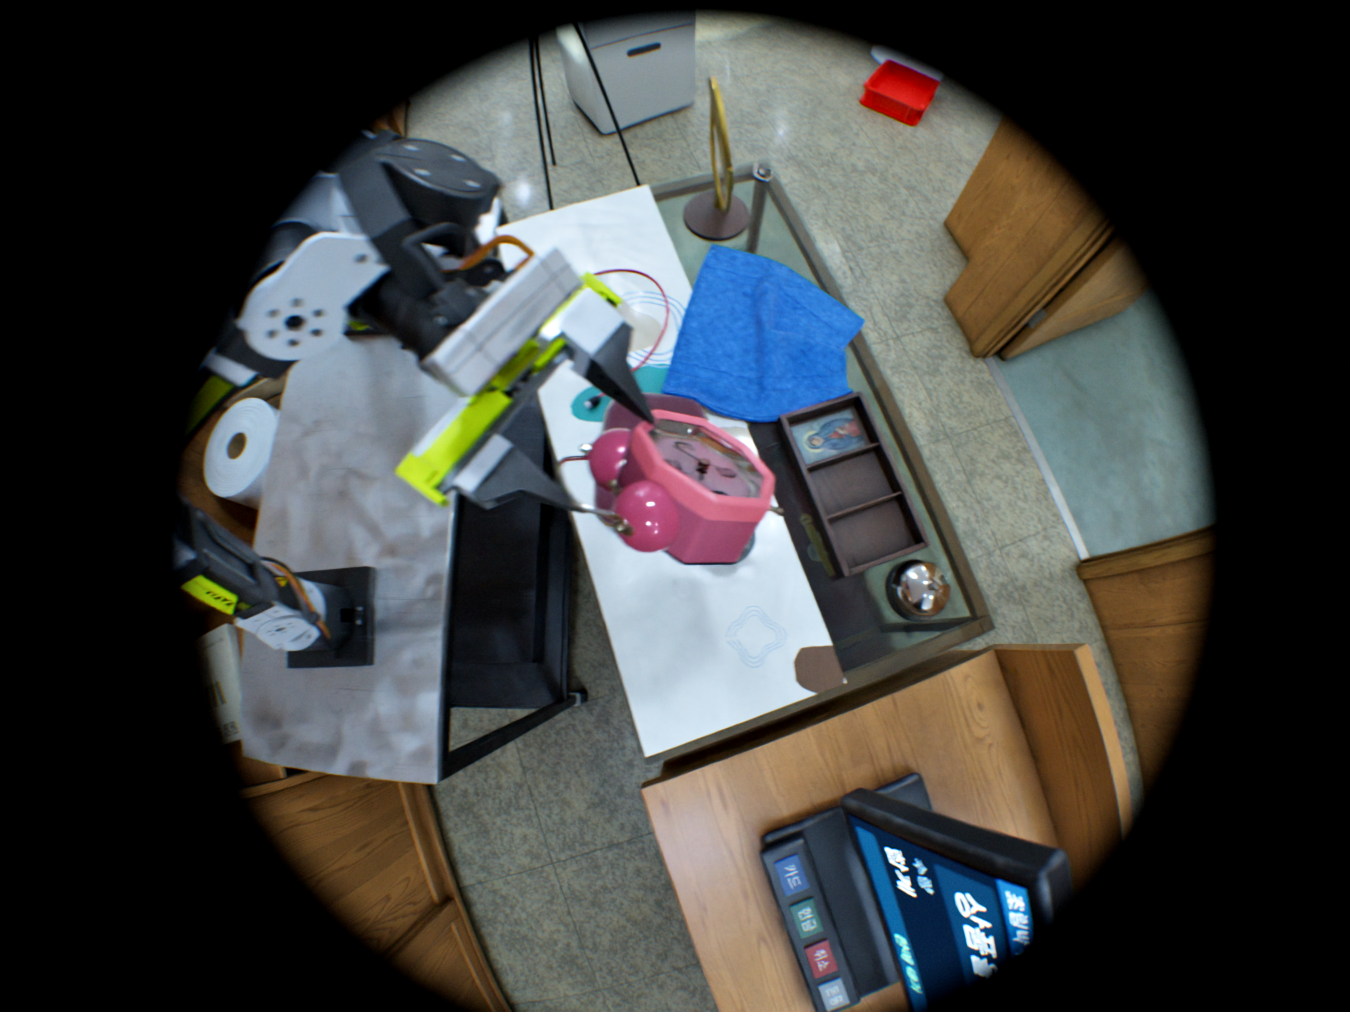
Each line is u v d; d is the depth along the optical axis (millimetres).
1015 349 1649
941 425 1668
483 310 209
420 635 619
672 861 541
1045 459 1648
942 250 1848
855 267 1815
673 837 547
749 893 533
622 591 610
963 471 1631
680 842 546
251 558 424
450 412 269
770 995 504
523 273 217
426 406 692
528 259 296
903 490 613
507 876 1332
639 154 1943
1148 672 1330
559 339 296
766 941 520
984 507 1603
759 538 627
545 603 1290
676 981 1269
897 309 1774
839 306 704
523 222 740
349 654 597
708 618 603
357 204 191
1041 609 1527
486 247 260
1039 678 520
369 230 197
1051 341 1763
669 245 728
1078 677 455
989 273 1514
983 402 1692
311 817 892
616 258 722
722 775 564
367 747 585
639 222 739
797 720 688
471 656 1167
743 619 604
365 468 670
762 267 716
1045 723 526
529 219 741
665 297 701
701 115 2010
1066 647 472
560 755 1416
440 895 1205
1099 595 1489
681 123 1995
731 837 548
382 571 637
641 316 699
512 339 221
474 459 262
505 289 213
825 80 2104
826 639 600
